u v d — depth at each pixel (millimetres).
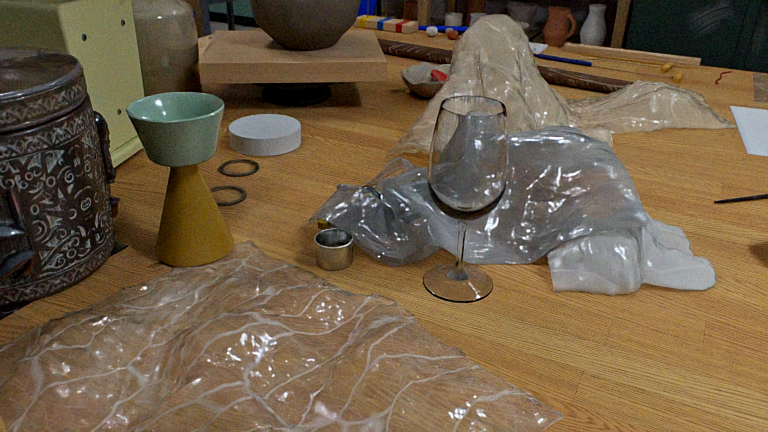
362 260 715
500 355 579
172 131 621
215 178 896
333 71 1092
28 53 663
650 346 595
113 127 899
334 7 1084
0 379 542
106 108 878
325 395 531
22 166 578
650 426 509
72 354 570
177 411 513
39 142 583
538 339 600
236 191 861
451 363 568
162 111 687
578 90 1290
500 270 702
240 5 5292
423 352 581
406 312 618
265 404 489
